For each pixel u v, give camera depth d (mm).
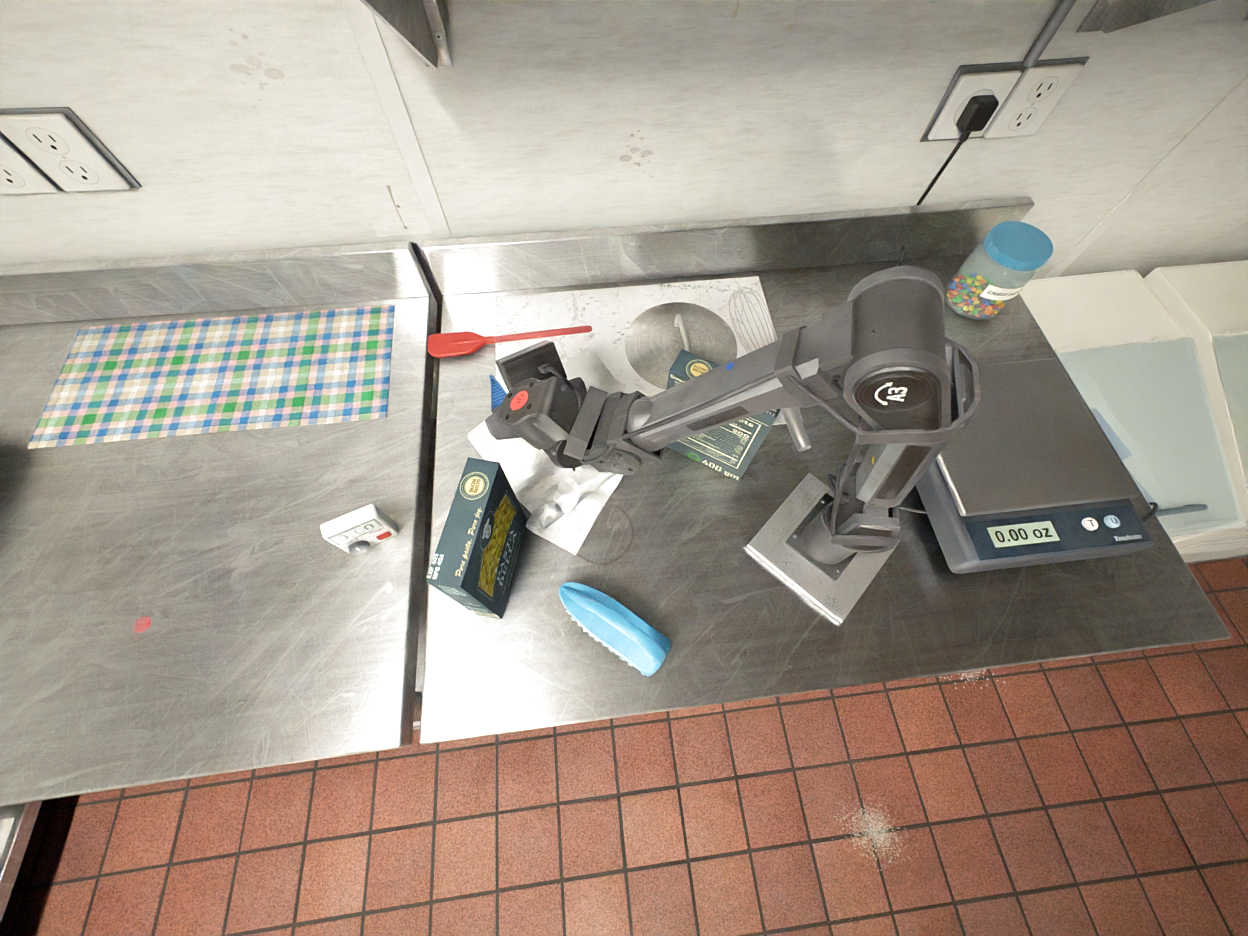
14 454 740
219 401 783
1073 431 697
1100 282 1009
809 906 1239
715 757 1372
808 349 362
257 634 638
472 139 692
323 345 834
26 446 746
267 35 570
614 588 670
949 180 843
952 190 861
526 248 820
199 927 1206
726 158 760
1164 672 1489
